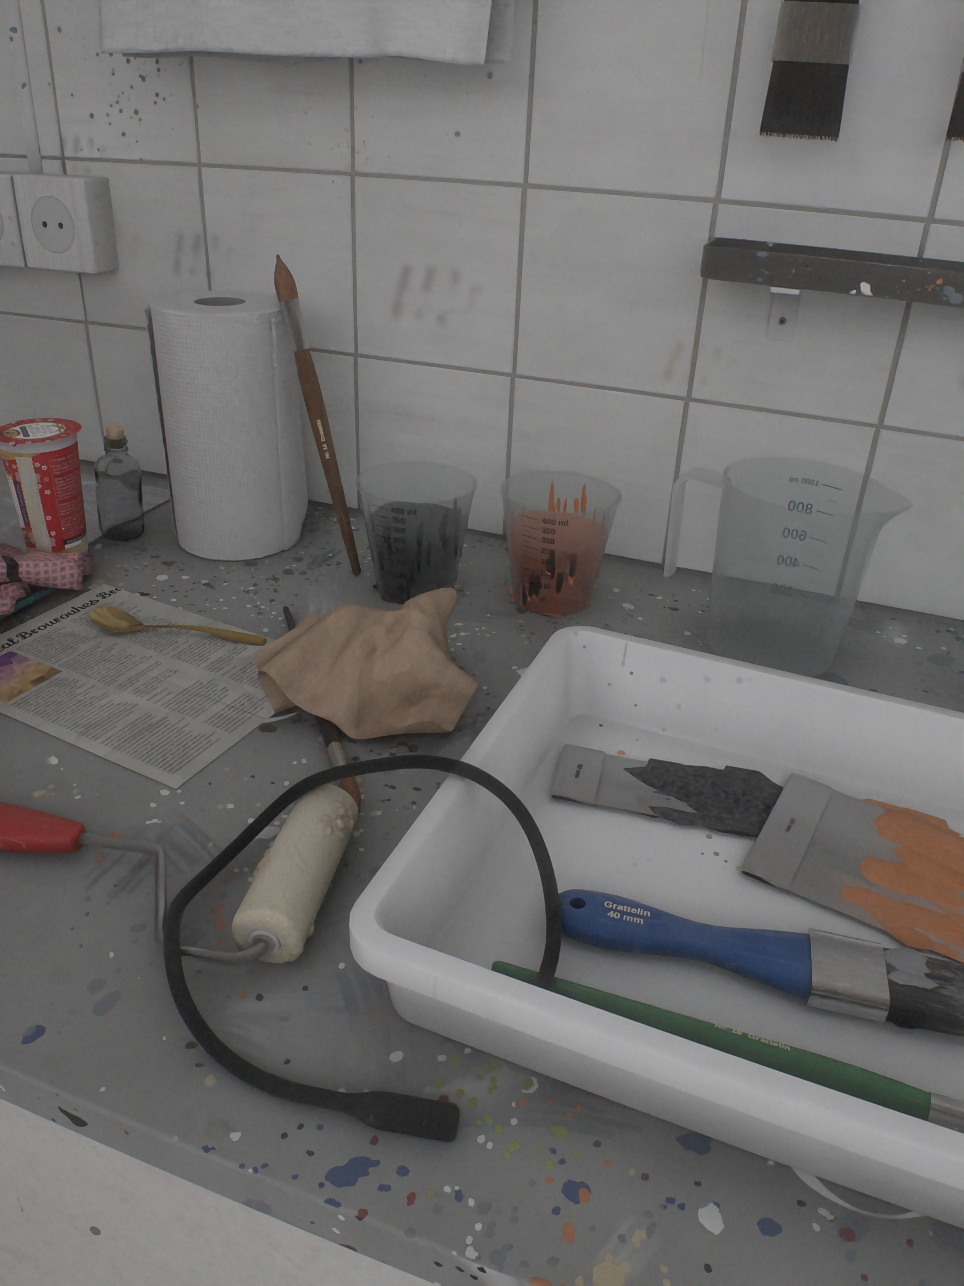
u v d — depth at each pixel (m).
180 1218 0.429
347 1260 0.391
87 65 0.801
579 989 0.407
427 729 0.579
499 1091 0.377
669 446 0.787
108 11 0.687
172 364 0.728
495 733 0.496
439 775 0.558
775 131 0.606
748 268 0.626
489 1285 0.321
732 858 0.502
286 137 0.774
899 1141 0.303
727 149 0.672
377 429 0.872
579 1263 0.319
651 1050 0.330
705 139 0.672
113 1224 0.461
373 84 0.731
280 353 0.748
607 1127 0.365
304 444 0.906
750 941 0.431
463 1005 0.358
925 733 0.539
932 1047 0.400
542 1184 0.343
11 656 0.650
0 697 0.605
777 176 0.668
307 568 0.799
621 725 0.608
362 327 0.830
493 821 0.502
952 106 0.613
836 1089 0.368
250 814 0.519
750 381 0.740
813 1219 0.335
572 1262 0.319
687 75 0.657
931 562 0.757
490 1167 0.348
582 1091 0.378
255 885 0.431
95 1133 0.371
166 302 0.736
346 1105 0.358
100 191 0.839
